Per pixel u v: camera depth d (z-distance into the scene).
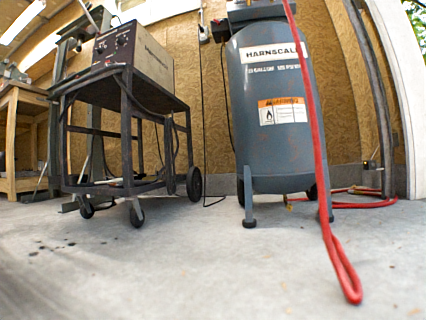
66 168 0.622
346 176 0.900
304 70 0.355
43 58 1.432
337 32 0.903
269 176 0.530
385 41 0.501
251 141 0.574
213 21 0.704
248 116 0.579
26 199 0.914
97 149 1.010
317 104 0.540
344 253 0.282
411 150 0.475
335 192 0.813
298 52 0.364
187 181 0.901
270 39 0.526
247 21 0.615
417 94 0.463
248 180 0.574
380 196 0.589
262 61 0.538
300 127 0.507
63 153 0.613
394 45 0.486
